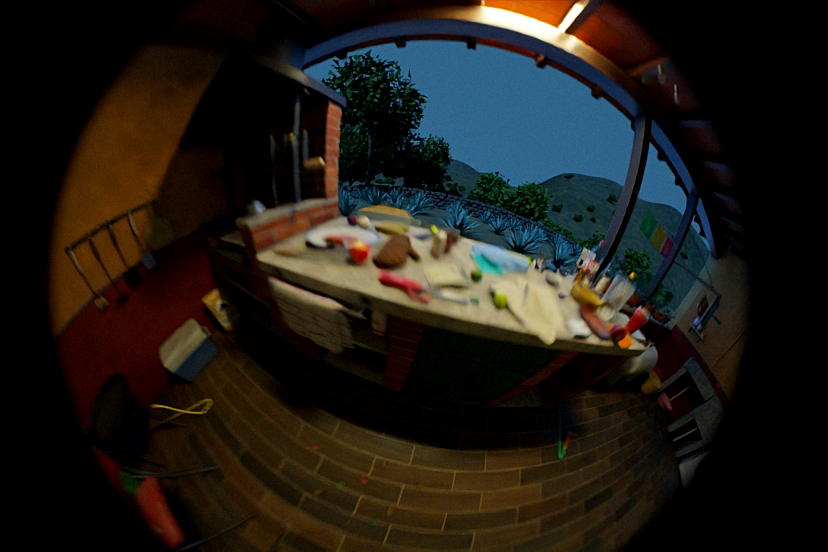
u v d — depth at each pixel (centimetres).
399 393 92.8
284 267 47.3
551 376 78.3
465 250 75.8
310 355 102.5
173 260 46.7
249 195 98.8
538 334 32.8
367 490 38.2
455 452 58.7
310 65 55.3
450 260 63.4
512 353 44.6
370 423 73.3
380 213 143.4
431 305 40.0
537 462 39.6
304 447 51.6
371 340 75.4
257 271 59.7
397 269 52.9
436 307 39.5
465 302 40.4
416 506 31.3
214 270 89.0
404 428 72.6
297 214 68.8
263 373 82.1
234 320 104.6
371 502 32.3
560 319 37.6
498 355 46.8
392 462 54.0
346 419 73.0
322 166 74.4
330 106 52.4
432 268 54.3
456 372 59.1
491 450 56.2
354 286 43.1
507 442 58.3
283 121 57.7
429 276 50.4
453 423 75.2
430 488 40.5
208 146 43.0
